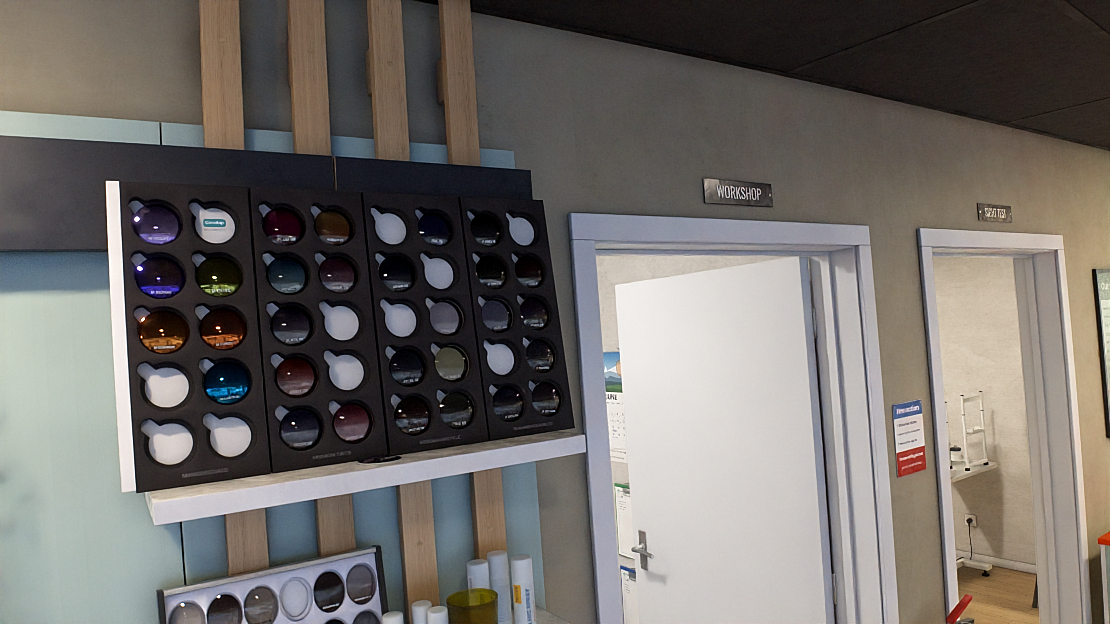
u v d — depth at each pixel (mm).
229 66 1092
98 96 1049
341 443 1044
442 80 1329
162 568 1015
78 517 964
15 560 921
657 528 2705
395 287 1137
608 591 1467
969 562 4899
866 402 1997
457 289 1191
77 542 961
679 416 2580
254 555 1064
